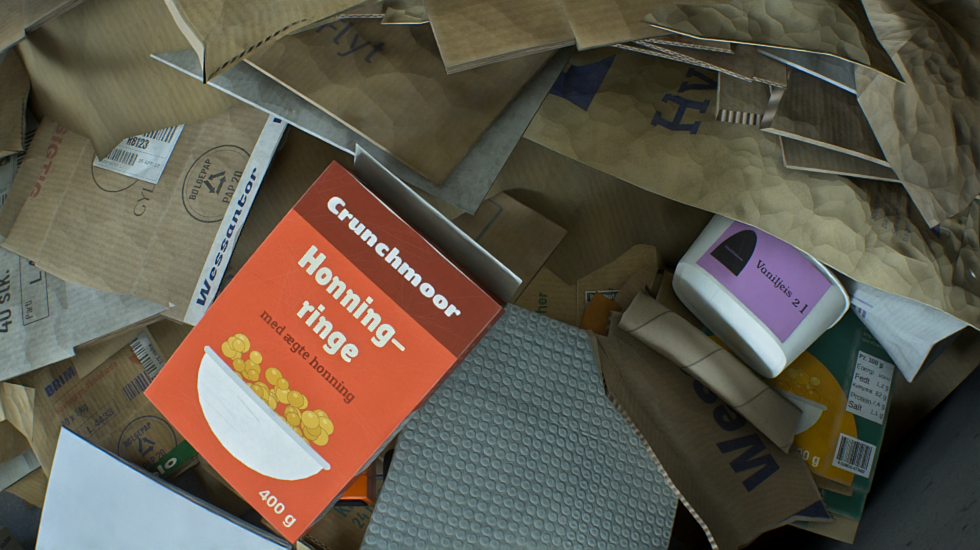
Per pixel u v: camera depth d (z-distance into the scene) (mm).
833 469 785
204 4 567
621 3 576
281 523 617
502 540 711
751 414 776
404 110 710
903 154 620
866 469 783
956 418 855
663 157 765
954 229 706
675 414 793
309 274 635
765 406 782
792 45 554
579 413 866
